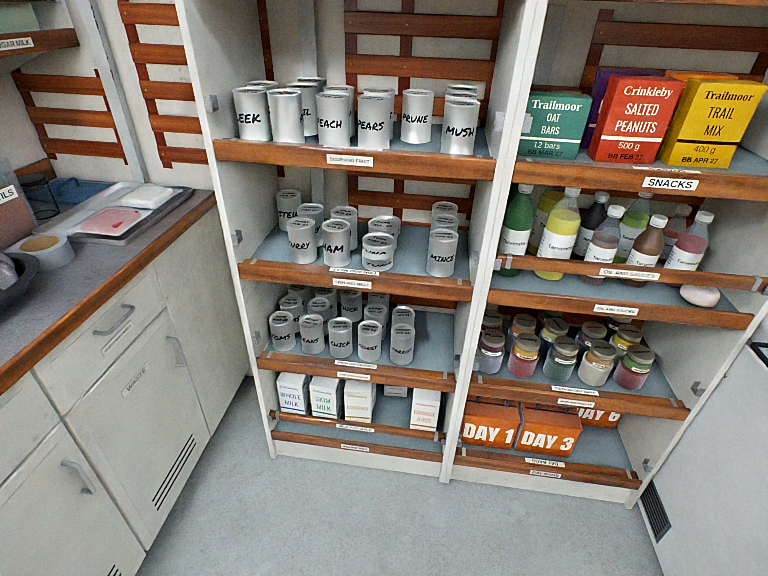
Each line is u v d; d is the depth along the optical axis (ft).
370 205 4.491
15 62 4.025
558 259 3.246
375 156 2.932
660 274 3.169
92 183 4.586
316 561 4.308
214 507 4.725
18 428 2.599
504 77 2.890
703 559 3.676
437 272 3.663
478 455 4.772
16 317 2.797
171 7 3.687
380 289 3.564
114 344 3.338
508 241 3.550
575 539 4.553
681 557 3.963
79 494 3.140
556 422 4.569
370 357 4.342
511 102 2.627
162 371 4.017
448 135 3.036
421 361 4.391
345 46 3.689
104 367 3.271
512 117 2.674
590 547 4.491
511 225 3.470
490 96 3.631
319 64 3.807
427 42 3.598
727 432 3.544
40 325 2.739
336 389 4.806
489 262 3.280
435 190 4.325
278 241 4.122
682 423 3.983
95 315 3.129
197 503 4.756
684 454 4.067
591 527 4.661
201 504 4.748
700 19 3.237
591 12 3.329
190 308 4.403
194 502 4.764
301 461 5.214
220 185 3.224
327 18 3.597
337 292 5.231
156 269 3.787
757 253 3.282
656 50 3.391
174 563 4.257
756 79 3.363
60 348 2.852
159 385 3.992
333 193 4.494
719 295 3.364
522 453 4.869
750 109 2.838
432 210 4.065
